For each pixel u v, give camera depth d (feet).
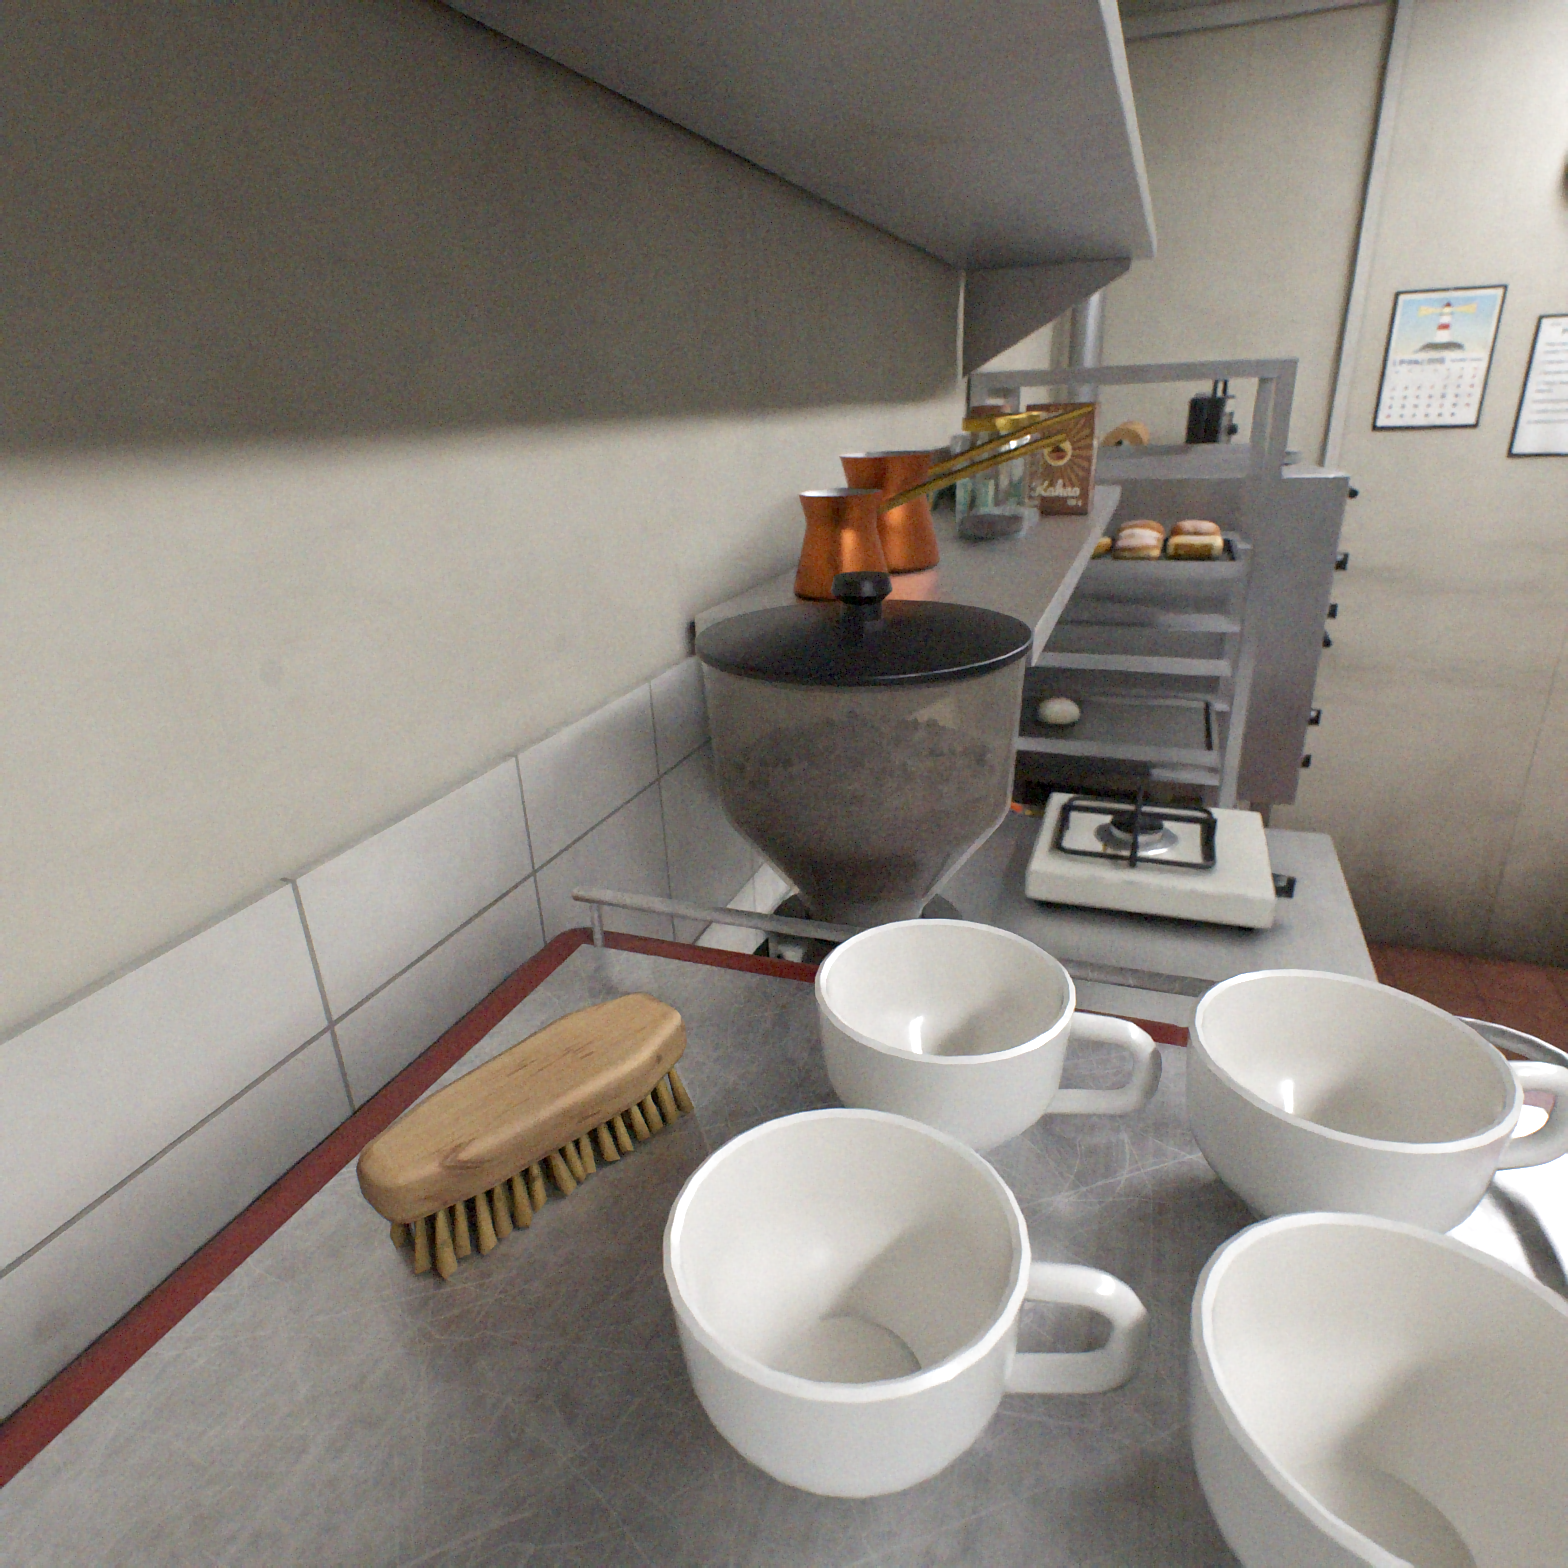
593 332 1.833
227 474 1.151
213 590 1.148
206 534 1.133
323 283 1.252
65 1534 0.786
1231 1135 0.952
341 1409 0.877
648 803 2.174
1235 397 7.673
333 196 1.254
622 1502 0.794
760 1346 0.880
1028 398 7.187
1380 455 8.069
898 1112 1.032
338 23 1.235
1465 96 7.096
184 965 1.135
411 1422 0.863
